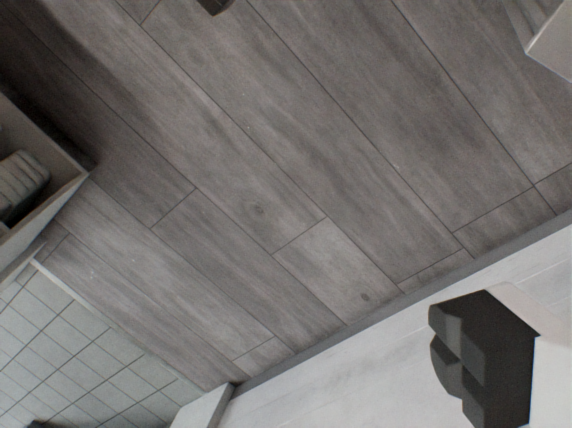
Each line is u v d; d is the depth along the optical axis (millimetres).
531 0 615
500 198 1603
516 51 1352
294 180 1691
